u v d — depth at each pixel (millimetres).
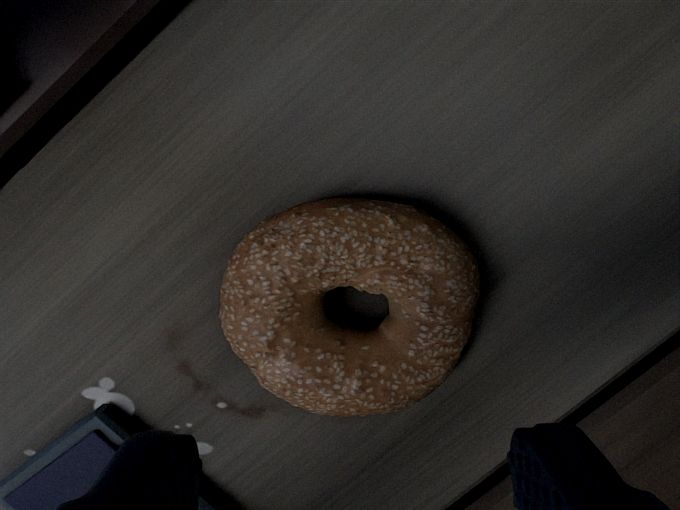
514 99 200
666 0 193
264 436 222
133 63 204
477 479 221
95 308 218
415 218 187
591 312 209
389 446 220
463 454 219
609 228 205
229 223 211
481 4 196
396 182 206
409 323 192
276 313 186
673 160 200
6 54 190
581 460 84
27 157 211
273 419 221
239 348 192
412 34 198
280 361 189
